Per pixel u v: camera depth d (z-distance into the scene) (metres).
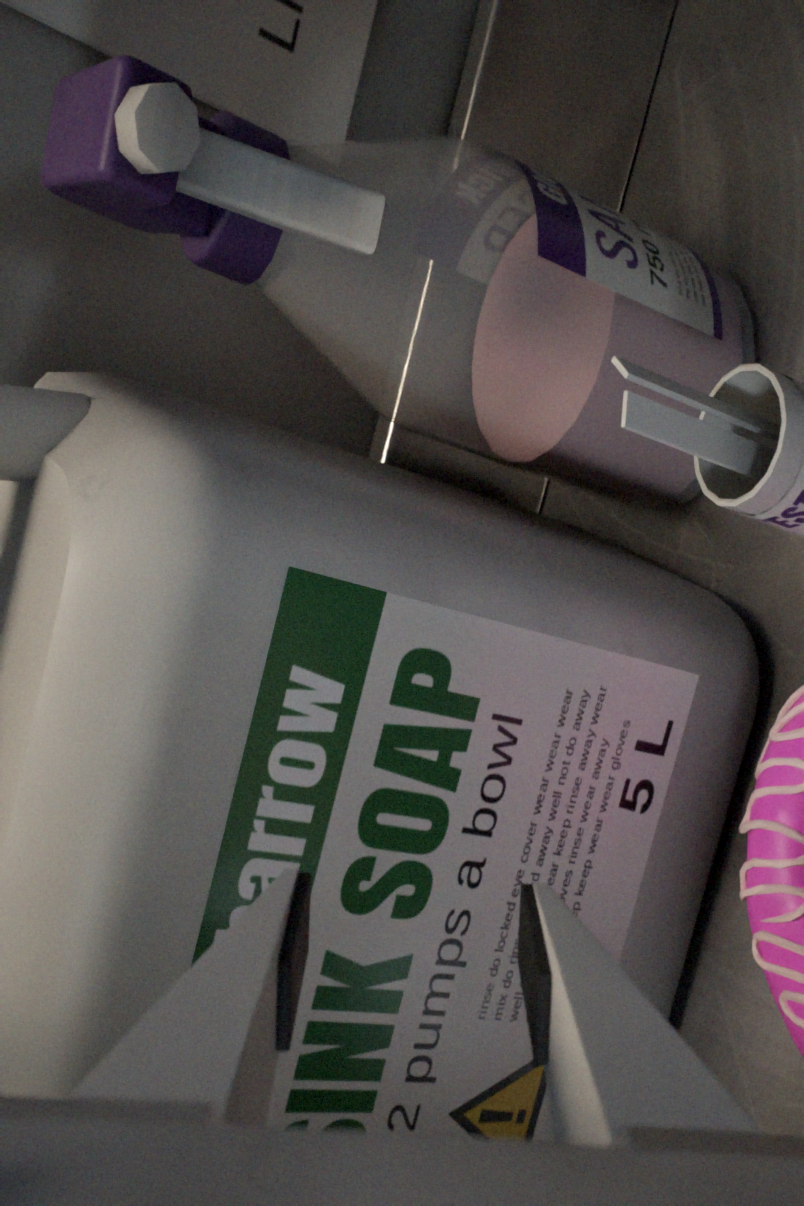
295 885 0.212
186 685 0.336
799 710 0.394
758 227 0.483
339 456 0.429
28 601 0.354
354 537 0.356
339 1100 0.391
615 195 0.542
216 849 0.351
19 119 0.438
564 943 0.189
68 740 0.336
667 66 0.536
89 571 0.332
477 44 0.502
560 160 0.525
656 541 0.502
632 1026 0.161
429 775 0.380
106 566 0.331
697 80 0.520
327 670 0.355
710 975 0.453
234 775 0.348
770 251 0.476
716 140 0.507
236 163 0.361
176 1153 0.105
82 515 0.335
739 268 0.488
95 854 0.338
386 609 0.360
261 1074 0.169
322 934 0.374
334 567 0.351
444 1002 0.402
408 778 0.376
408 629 0.365
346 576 0.353
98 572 0.331
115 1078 0.141
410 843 0.382
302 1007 0.376
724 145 0.503
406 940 0.390
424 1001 0.398
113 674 0.331
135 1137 0.107
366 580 0.356
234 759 0.347
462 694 0.379
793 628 0.444
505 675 0.385
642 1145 0.124
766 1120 0.427
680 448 0.358
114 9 0.441
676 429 0.357
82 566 0.333
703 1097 0.143
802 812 0.390
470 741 0.385
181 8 0.451
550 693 0.395
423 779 0.379
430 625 0.368
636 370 0.354
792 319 0.464
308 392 0.511
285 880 0.211
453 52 0.509
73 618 0.334
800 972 0.382
